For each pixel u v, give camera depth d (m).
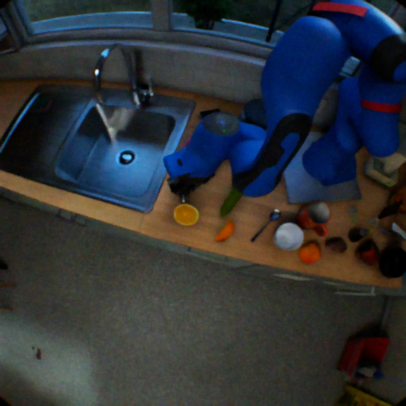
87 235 1.659
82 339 1.423
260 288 1.600
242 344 1.474
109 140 1.063
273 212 0.808
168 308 1.537
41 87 0.960
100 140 1.062
